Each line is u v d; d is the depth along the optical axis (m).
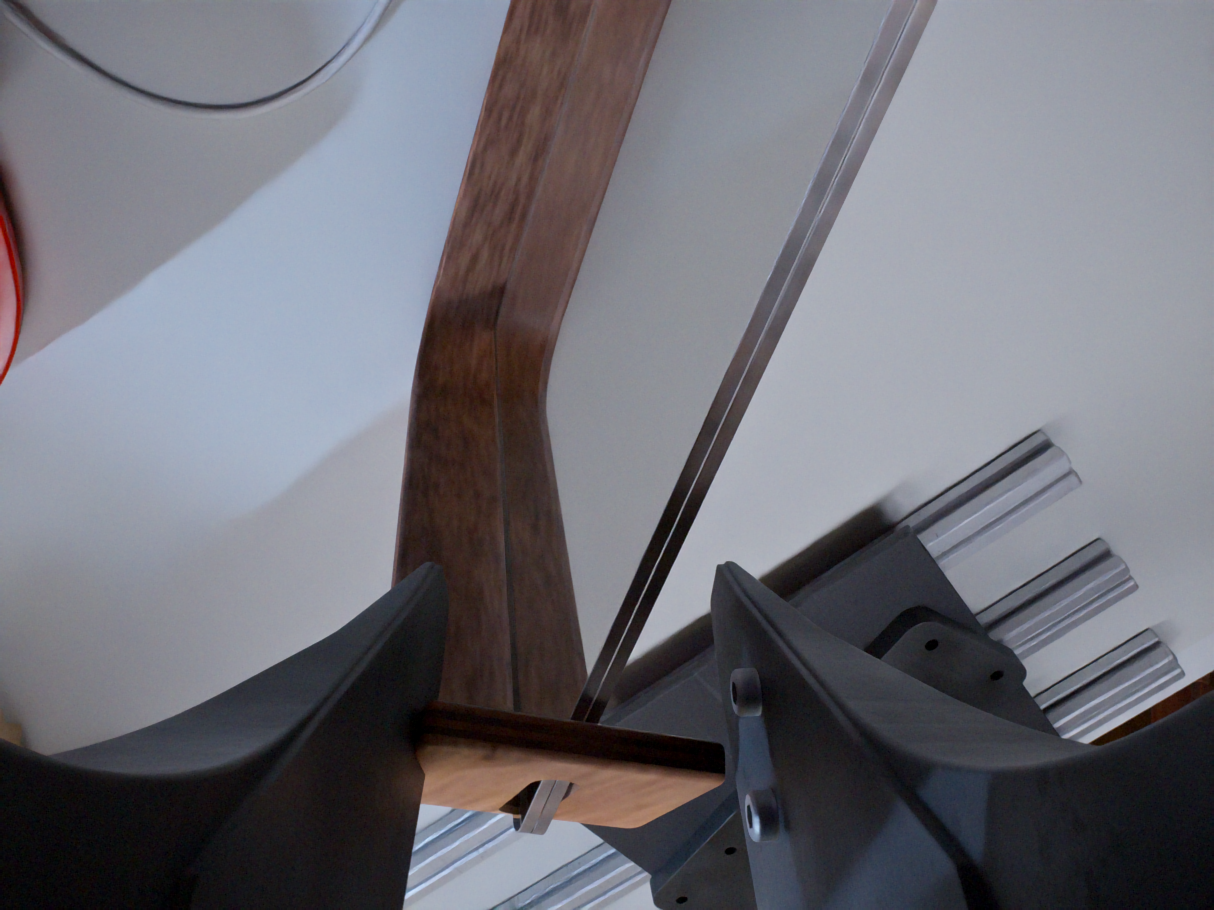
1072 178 0.324
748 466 0.368
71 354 0.309
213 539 0.353
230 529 0.352
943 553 0.381
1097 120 0.315
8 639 0.364
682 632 0.408
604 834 0.430
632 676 0.417
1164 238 0.341
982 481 0.378
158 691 0.387
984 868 0.059
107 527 0.344
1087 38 0.300
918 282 0.337
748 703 0.117
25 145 0.275
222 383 0.322
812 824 0.096
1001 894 0.057
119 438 0.327
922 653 0.383
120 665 0.377
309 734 0.082
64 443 0.325
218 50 0.269
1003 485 0.369
